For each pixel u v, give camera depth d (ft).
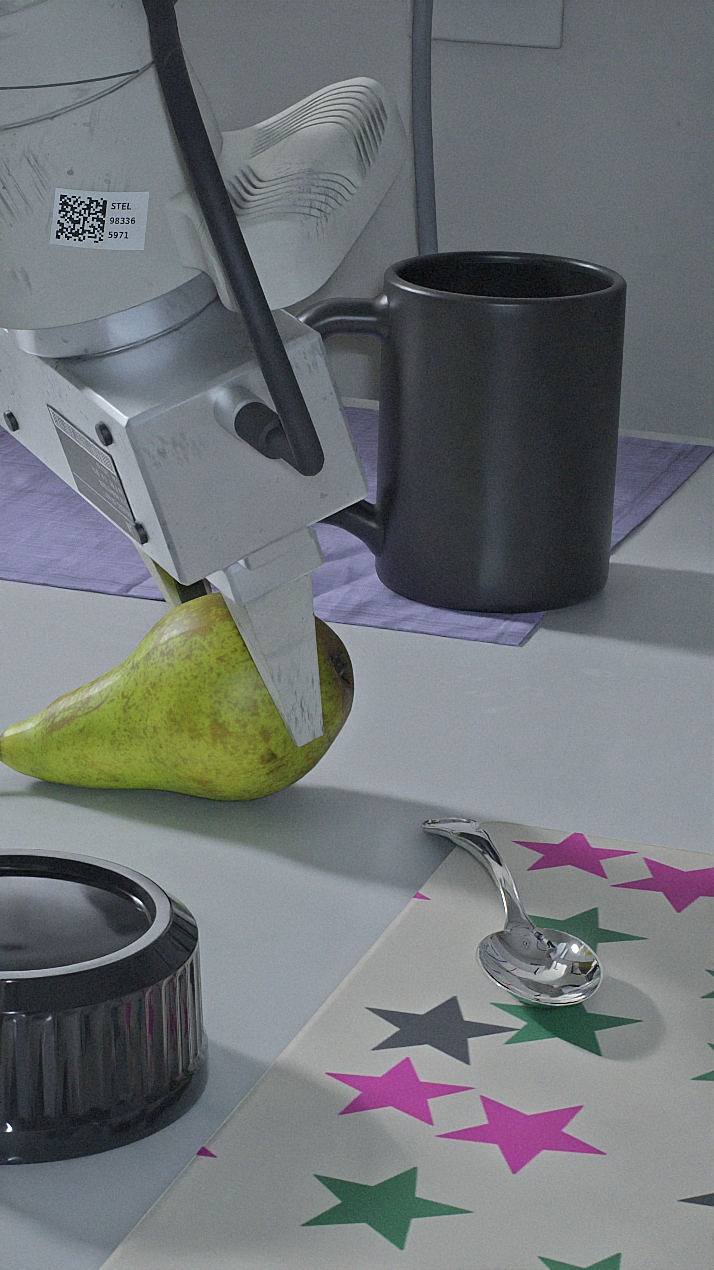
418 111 4.246
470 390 3.334
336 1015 2.433
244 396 2.471
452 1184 2.182
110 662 3.233
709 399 4.552
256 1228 2.115
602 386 3.380
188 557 2.531
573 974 2.489
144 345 2.578
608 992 2.489
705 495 3.905
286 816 2.845
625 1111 2.295
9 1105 2.197
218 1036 2.411
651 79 4.445
